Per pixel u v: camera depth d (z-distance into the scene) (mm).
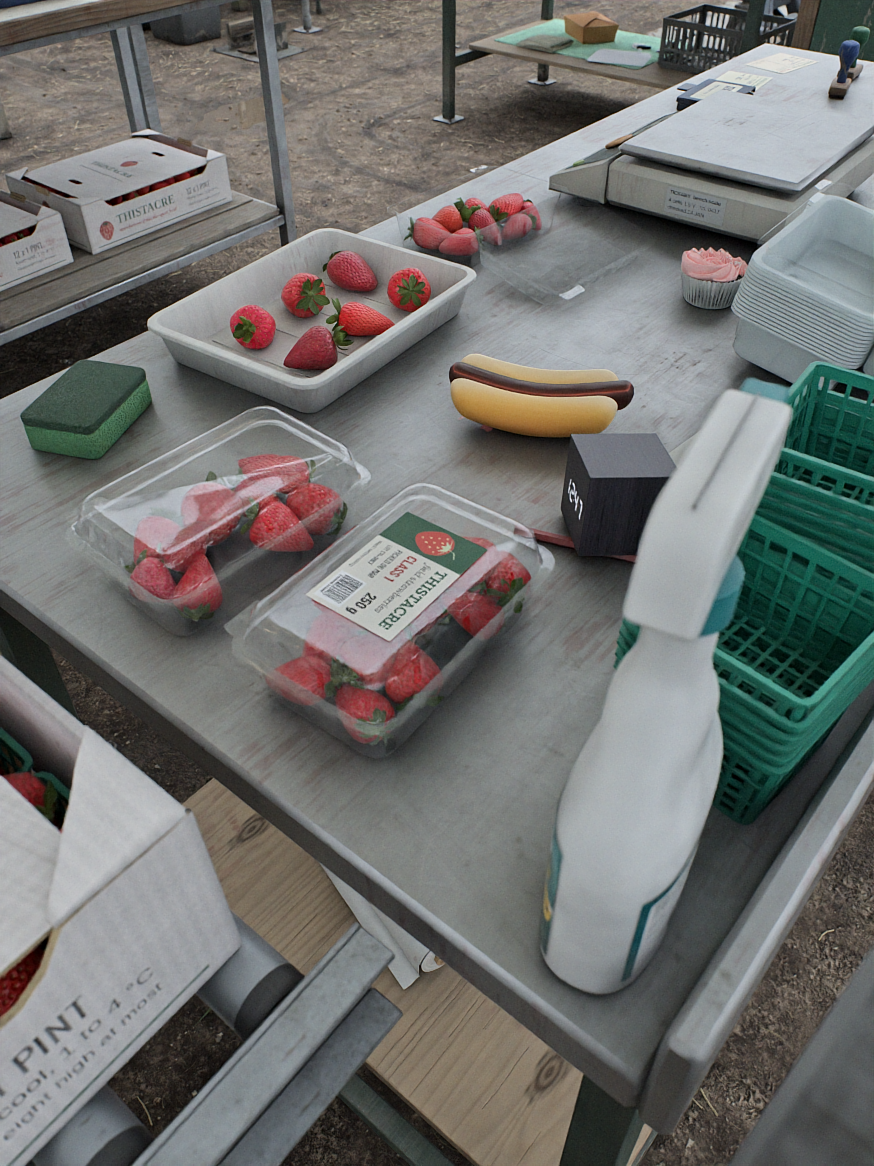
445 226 1043
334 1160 1153
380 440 771
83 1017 382
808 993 1300
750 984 391
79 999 374
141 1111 1194
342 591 543
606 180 1085
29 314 2160
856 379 560
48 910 346
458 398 750
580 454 638
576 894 386
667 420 791
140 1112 1193
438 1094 957
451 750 542
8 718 484
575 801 375
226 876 1137
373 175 3569
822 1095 184
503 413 747
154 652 600
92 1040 395
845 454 592
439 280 933
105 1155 400
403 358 868
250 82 4452
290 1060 413
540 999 438
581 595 636
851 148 1048
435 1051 988
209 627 616
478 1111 946
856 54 1399
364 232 1076
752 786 476
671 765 351
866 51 2913
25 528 691
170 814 373
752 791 478
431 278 937
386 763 536
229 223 2521
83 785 384
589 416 732
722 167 999
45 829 380
